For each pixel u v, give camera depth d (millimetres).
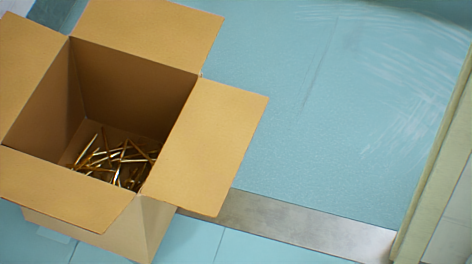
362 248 1797
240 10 2188
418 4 2220
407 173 1911
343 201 1864
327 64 2090
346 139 1961
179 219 1829
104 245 1758
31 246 1780
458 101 1308
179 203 1507
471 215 1510
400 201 1868
